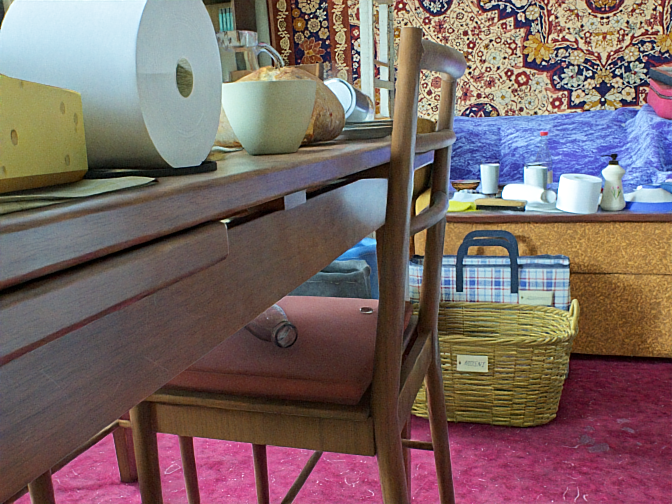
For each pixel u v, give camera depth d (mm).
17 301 219
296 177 475
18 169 261
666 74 2987
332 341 909
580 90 3450
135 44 367
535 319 1775
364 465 1468
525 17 3456
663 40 3287
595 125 3122
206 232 346
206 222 363
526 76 3522
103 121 388
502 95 3583
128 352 383
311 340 916
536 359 1531
